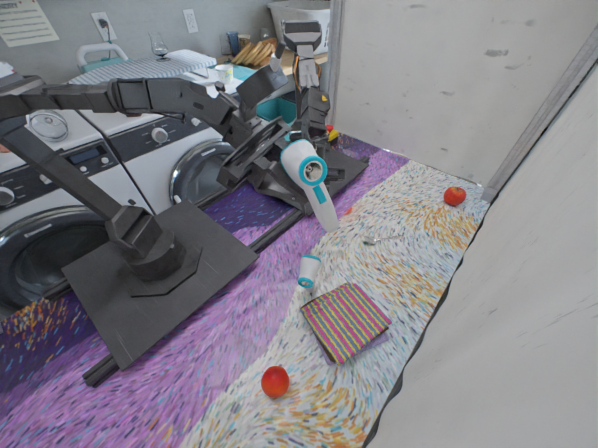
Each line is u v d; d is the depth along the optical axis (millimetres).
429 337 531
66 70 1294
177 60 1225
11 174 784
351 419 481
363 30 922
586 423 105
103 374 510
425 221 835
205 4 1600
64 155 856
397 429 356
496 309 264
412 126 1013
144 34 1452
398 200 906
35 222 864
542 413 131
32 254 1316
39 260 1303
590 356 120
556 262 201
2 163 766
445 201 888
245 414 486
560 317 156
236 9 1751
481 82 790
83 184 490
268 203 896
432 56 836
